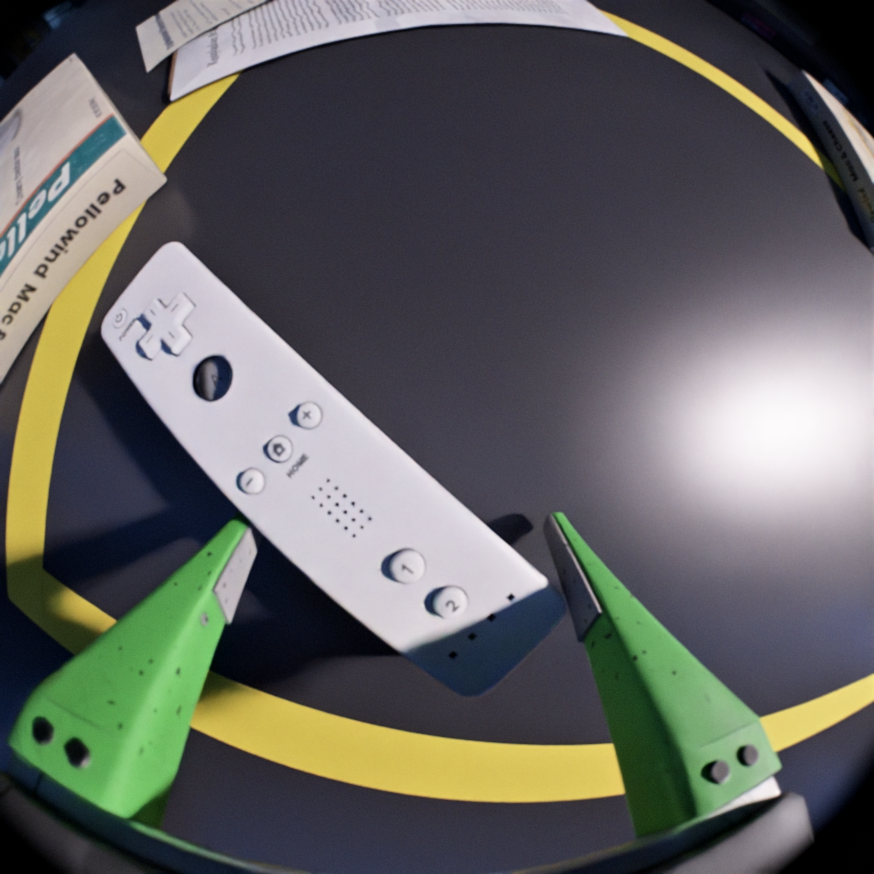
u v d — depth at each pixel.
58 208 0.081
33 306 0.101
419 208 0.116
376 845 0.098
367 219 0.115
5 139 0.083
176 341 0.080
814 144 0.134
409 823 0.099
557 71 0.124
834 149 0.123
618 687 0.055
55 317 0.111
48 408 0.108
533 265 0.115
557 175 0.118
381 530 0.080
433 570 0.080
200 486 0.108
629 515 0.110
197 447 0.081
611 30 0.126
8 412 0.108
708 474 0.111
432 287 0.114
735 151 0.125
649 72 0.127
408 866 0.097
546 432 0.111
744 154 0.125
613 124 0.122
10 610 0.101
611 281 0.115
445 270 0.114
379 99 0.120
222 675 0.103
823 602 0.108
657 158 0.121
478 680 0.078
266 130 0.118
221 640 0.104
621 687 0.054
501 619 0.079
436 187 0.116
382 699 0.104
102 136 0.081
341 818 0.099
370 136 0.118
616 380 0.113
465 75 0.122
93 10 0.142
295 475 0.081
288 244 0.114
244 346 0.083
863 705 0.101
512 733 0.104
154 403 0.081
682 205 0.119
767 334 0.116
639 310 0.115
